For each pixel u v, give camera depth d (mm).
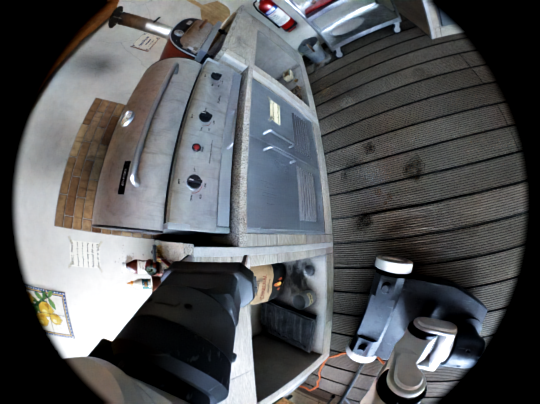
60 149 466
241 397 391
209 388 55
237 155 614
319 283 950
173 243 487
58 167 463
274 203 719
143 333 62
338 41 955
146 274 813
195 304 104
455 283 430
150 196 451
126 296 683
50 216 411
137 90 505
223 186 581
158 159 482
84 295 486
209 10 800
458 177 520
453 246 510
